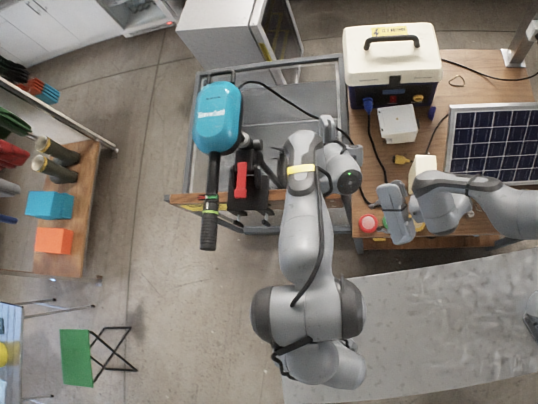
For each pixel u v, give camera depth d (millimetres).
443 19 2222
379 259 1976
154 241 2363
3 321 1721
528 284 1068
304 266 608
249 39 1648
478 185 739
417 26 1113
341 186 858
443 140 1254
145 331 2226
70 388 2272
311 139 841
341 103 1370
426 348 1114
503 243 1558
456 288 1135
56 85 3078
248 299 2109
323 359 620
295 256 611
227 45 1725
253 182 1227
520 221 649
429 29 1100
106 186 2585
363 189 1289
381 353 1148
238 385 1997
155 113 2626
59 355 2359
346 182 857
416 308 1155
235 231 2037
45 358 2388
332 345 668
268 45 1708
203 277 2214
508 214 675
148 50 2827
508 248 1798
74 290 2449
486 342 1064
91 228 2532
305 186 717
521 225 650
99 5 2417
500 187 710
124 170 2573
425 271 1177
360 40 1153
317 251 614
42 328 2456
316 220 672
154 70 2745
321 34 2427
